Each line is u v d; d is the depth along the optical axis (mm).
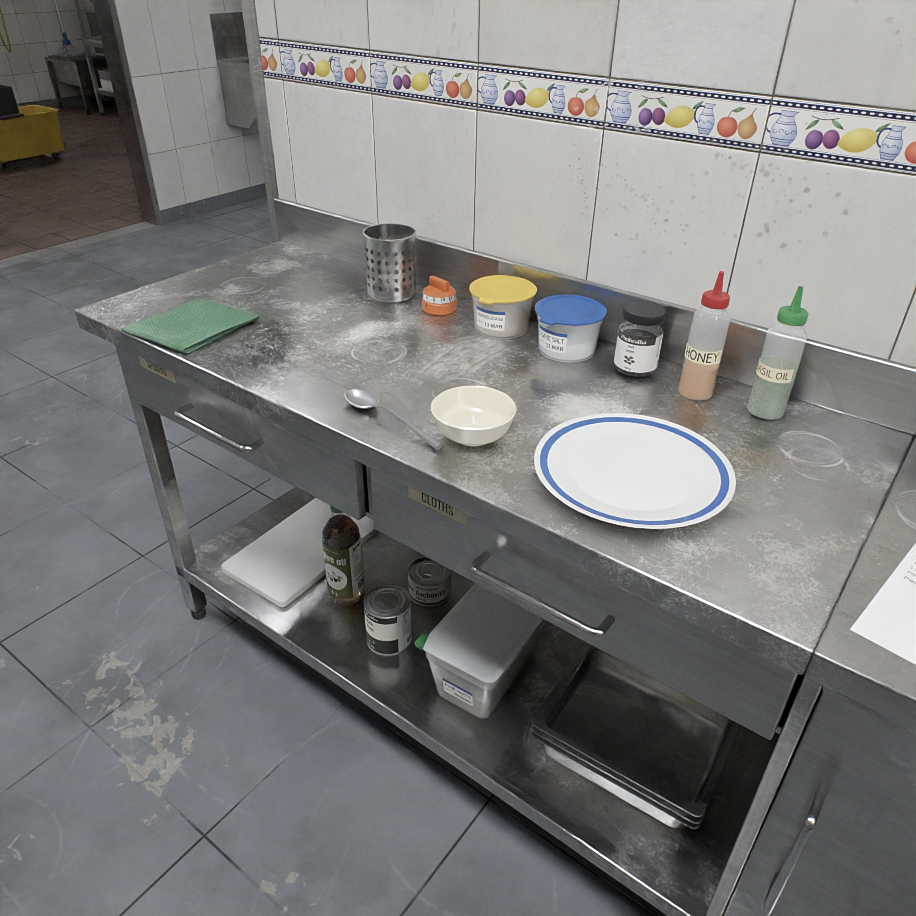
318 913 1385
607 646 1009
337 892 1416
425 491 1049
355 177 1602
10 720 1717
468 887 1426
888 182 1022
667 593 861
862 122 1009
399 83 1428
